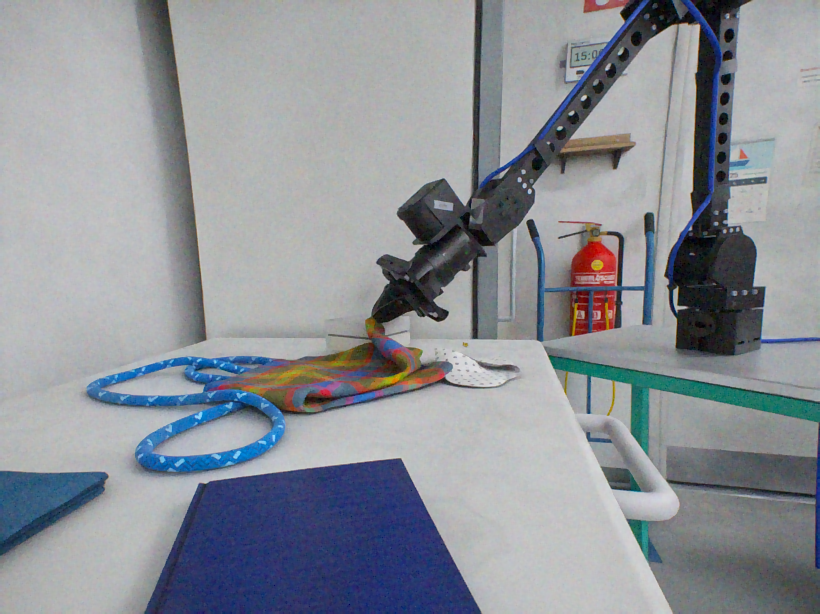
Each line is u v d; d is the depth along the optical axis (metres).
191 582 0.243
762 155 2.095
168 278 1.027
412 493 0.315
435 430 0.454
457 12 0.887
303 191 0.975
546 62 2.011
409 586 0.232
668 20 0.780
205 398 0.528
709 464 2.285
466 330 0.957
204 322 1.144
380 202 0.952
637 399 1.203
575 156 2.036
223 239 1.017
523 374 0.647
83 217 0.836
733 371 0.762
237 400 0.514
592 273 1.923
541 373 0.651
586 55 1.964
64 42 0.823
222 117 0.982
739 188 2.121
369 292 0.980
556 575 0.259
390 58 0.915
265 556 0.258
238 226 1.008
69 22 0.835
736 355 0.865
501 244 2.128
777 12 2.036
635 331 1.111
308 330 1.013
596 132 2.013
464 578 0.256
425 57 0.905
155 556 0.285
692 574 1.720
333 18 0.923
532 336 2.159
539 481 0.355
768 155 2.092
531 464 0.382
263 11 0.943
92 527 0.319
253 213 0.998
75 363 0.820
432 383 0.612
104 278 0.873
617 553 0.277
